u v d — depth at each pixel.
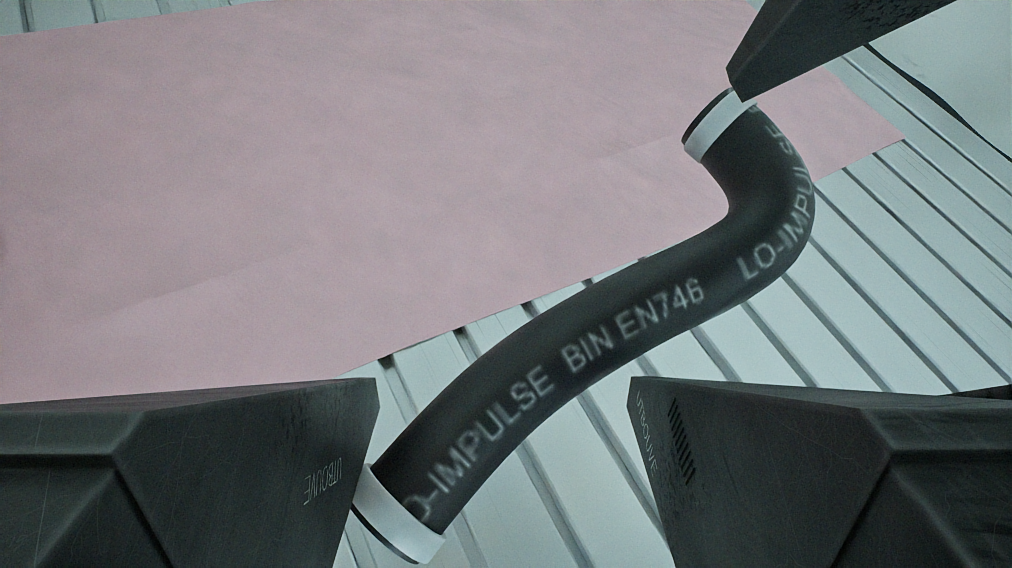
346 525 0.289
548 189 0.429
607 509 0.303
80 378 0.297
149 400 0.062
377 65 0.481
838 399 0.059
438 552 0.278
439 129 0.448
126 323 0.316
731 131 0.158
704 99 0.530
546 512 0.297
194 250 0.351
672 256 0.142
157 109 0.412
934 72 0.600
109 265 0.336
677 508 0.100
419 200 0.402
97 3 0.487
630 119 0.495
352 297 0.350
